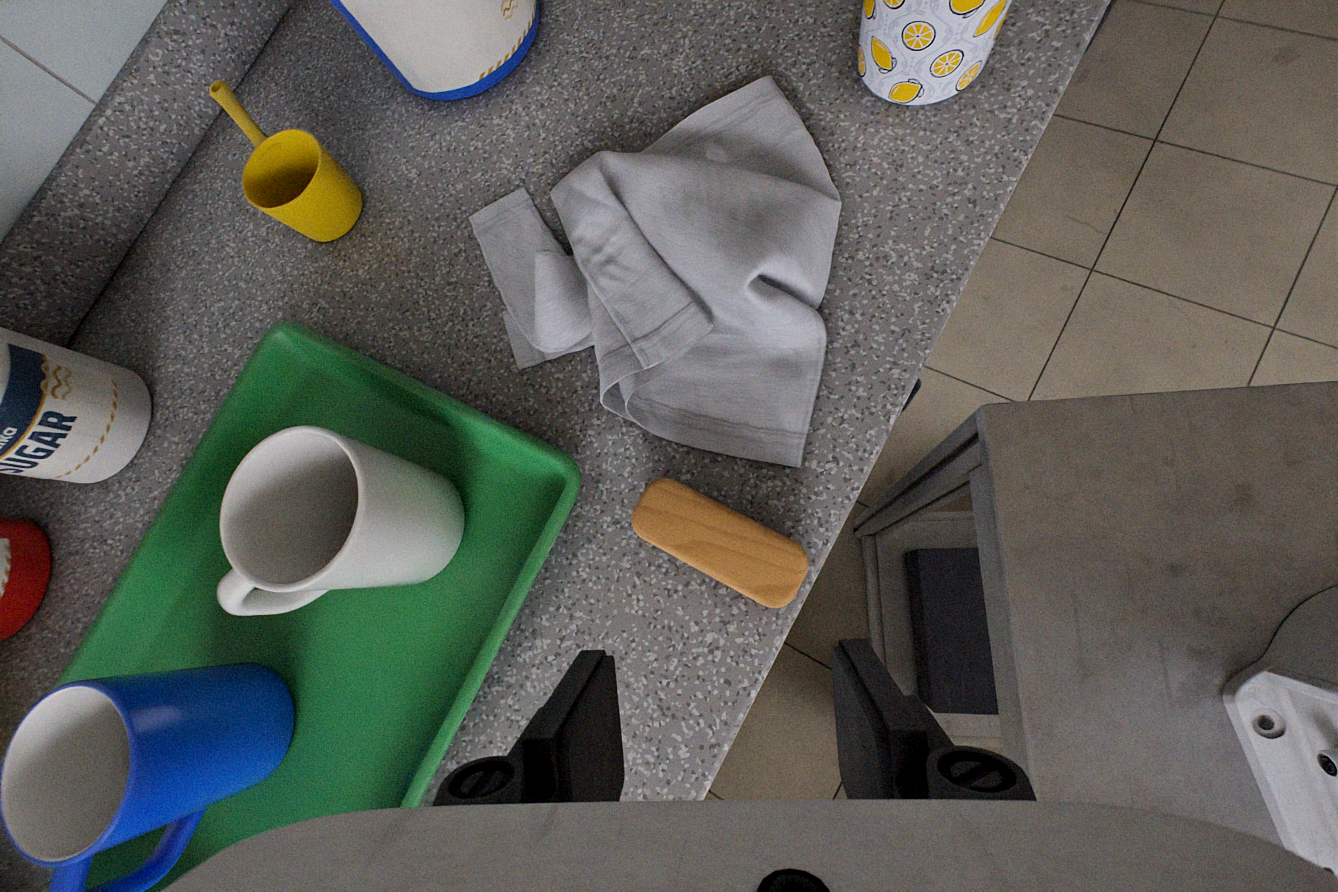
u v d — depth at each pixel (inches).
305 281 16.92
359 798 13.21
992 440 15.83
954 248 13.11
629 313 13.99
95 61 16.56
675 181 13.93
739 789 44.23
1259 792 13.10
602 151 14.64
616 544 13.31
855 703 3.86
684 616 12.66
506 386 14.78
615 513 13.47
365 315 16.20
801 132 13.95
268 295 17.10
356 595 14.30
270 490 11.91
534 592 13.48
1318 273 43.35
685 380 13.68
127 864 13.68
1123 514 14.81
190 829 12.76
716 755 11.94
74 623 16.07
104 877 13.31
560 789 3.55
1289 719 12.94
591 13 16.78
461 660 13.39
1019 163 13.21
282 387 15.80
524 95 16.66
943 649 34.57
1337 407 14.32
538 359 14.66
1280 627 13.61
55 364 14.92
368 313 16.19
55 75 16.01
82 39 16.15
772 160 14.27
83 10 15.92
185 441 16.60
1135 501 14.81
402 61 15.78
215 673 12.88
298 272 17.05
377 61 18.19
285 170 16.58
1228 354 43.47
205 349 17.18
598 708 4.32
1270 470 14.34
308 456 12.13
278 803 13.59
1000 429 15.84
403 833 2.01
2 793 10.77
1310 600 13.55
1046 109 13.34
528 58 16.92
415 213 16.59
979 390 46.66
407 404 14.82
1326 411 14.35
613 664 4.93
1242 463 14.50
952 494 22.54
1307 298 43.15
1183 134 47.51
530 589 13.52
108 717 12.40
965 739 37.15
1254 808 13.06
